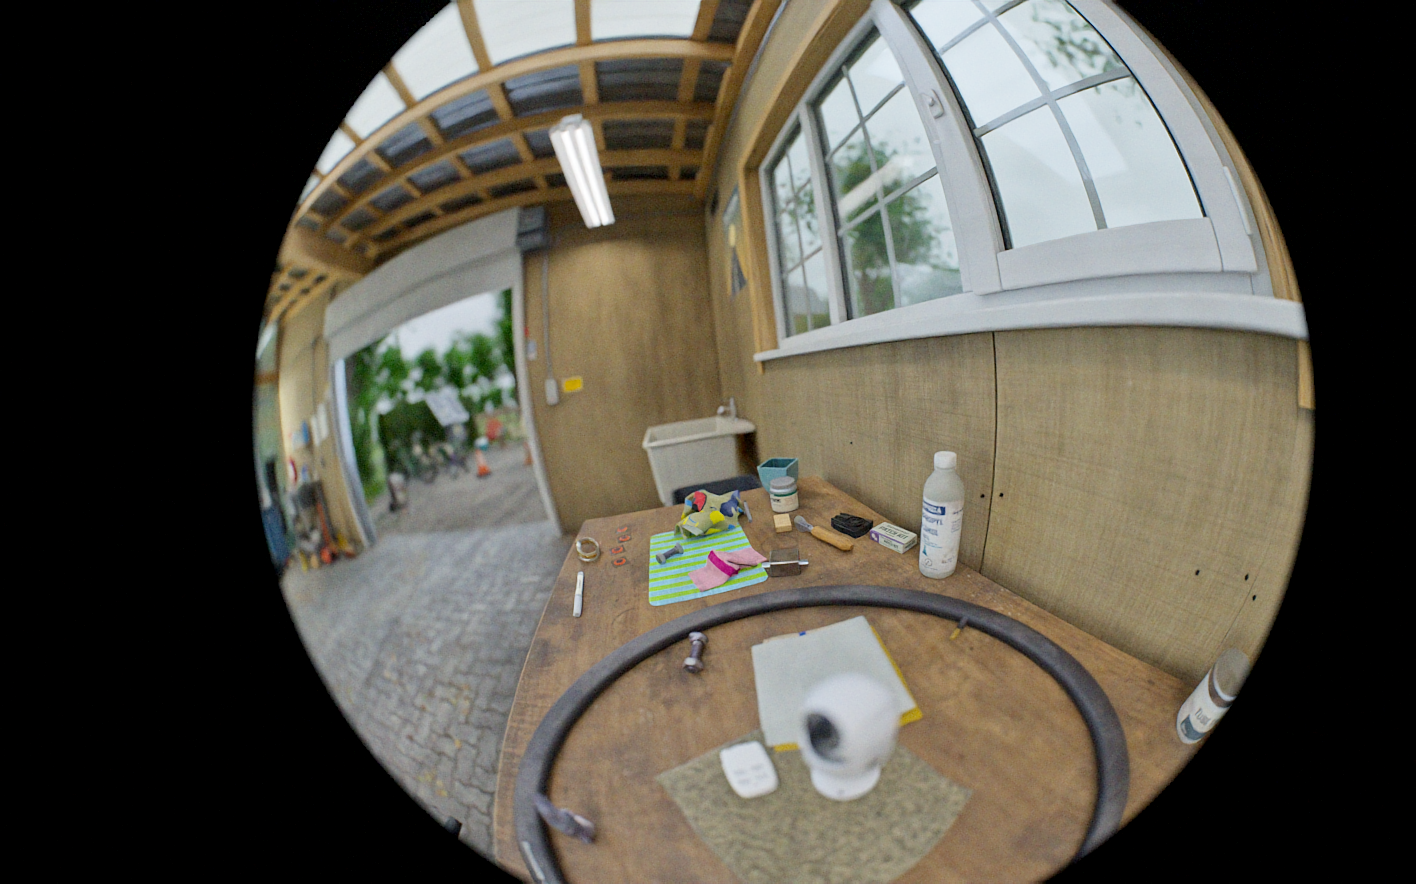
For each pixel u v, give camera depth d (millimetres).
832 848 86
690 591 489
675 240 2392
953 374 487
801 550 600
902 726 213
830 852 82
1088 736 97
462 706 484
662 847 77
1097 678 157
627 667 304
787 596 439
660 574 539
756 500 867
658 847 76
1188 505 138
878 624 377
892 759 174
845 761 124
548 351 2122
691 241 2440
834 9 368
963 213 430
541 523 2509
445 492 3336
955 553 436
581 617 402
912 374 584
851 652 322
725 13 655
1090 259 255
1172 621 119
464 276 1668
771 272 1393
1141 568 189
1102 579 242
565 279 2112
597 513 2430
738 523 736
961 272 497
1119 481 235
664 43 761
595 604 441
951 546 430
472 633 961
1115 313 199
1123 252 205
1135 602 185
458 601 1175
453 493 3305
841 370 834
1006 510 411
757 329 1431
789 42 618
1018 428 381
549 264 2036
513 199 1728
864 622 358
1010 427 395
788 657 328
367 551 1166
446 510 2630
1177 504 153
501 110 770
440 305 1592
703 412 2668
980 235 414
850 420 832
